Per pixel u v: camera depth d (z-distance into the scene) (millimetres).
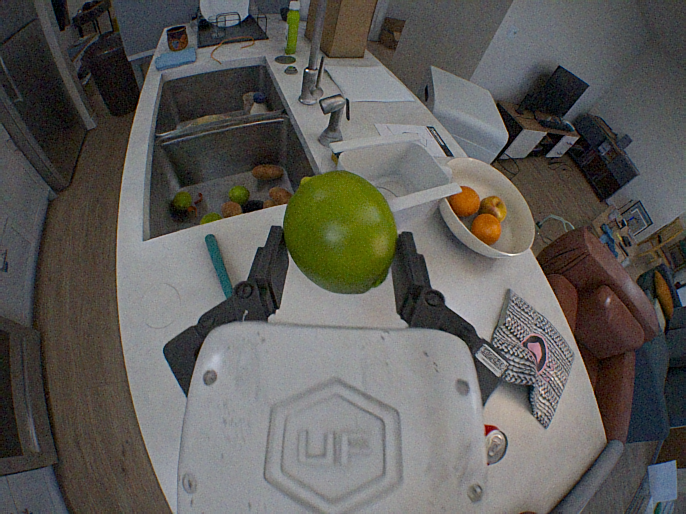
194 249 435
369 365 79
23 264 855
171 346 99
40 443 545
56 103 1034
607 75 1967
